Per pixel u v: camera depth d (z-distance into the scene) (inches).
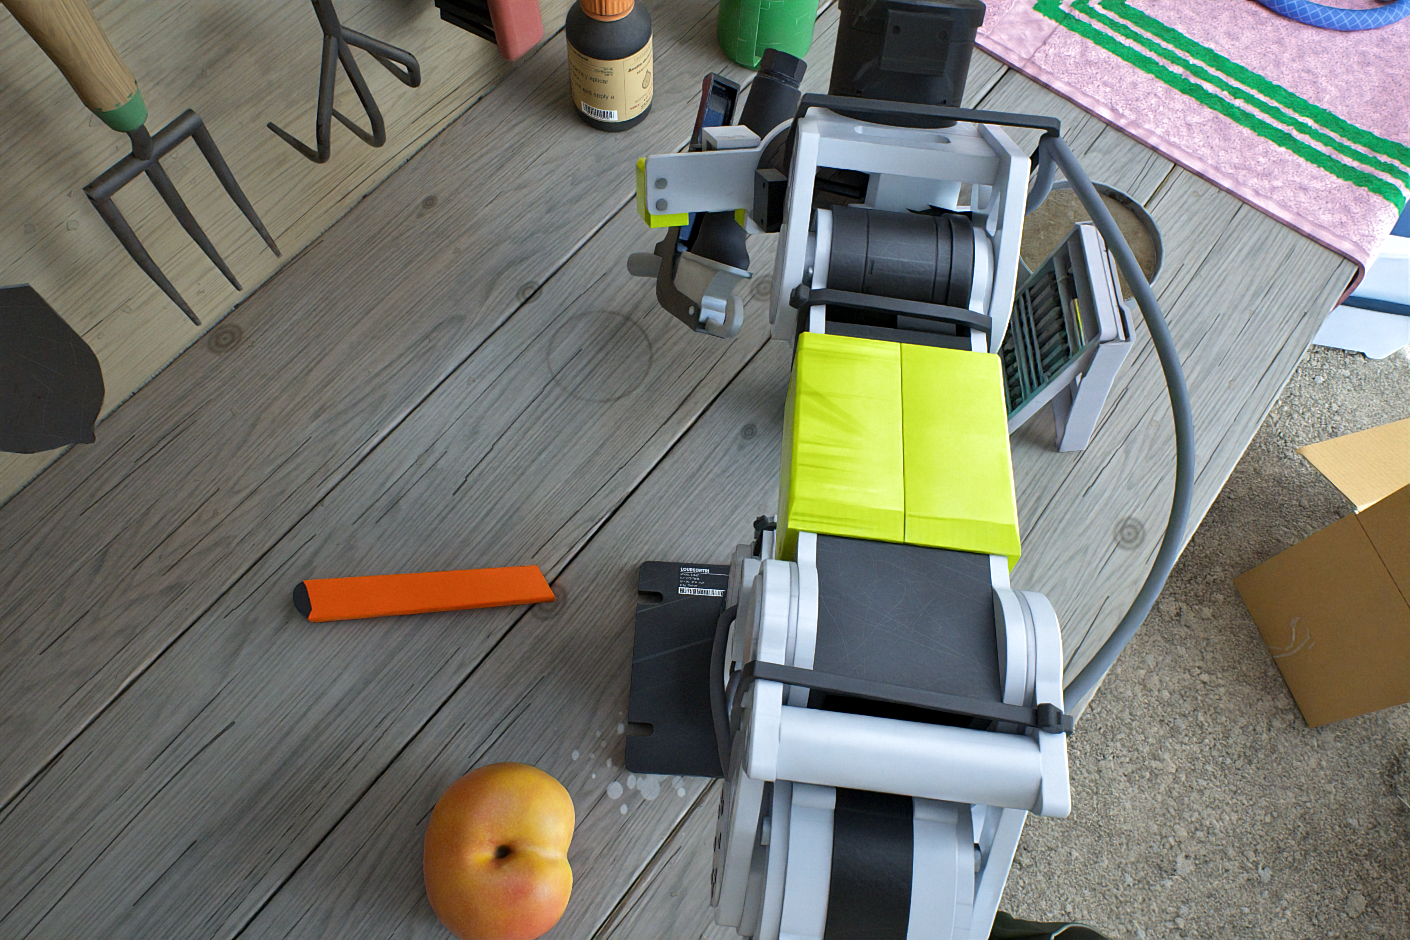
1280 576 57.60
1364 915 54.55
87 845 22.13
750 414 26.92
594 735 23.42
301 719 23.36
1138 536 25.85
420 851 22.29
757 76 22.02
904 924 10.55
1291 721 58.67
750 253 29.02
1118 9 33.19
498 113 30.81
